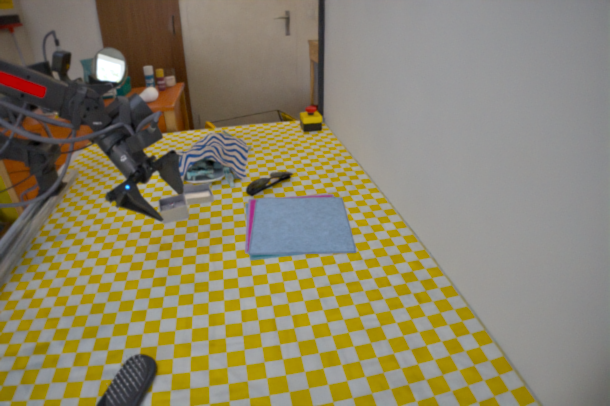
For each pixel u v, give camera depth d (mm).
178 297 578
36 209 799
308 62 2973
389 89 764
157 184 934
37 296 564
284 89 3026
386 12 717
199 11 2560
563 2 307
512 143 421
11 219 1830
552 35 330
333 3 1061
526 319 419
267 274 629
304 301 572
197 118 3009
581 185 324
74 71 2580
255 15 2665
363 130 959
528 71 375
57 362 452
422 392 423
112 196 555
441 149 593
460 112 524
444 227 611
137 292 585
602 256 304
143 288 594
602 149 294
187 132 1291
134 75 2682
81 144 1335
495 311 484
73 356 463
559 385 362
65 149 1328
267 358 477
